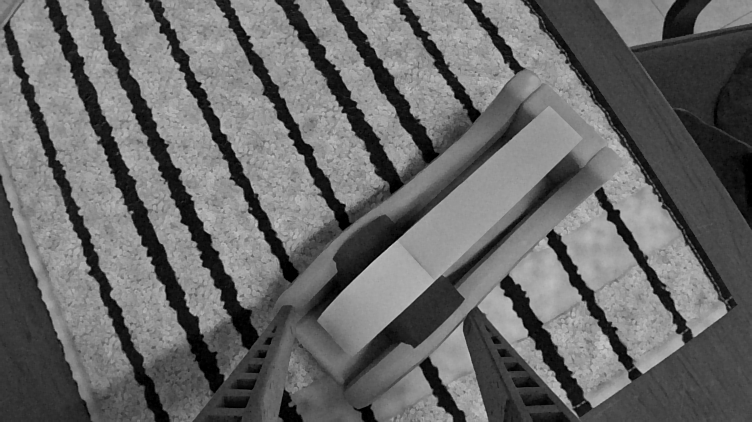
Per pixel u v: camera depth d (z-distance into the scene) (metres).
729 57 0.595
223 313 0.245
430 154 0.263
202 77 0.271
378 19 0.279
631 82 0.278
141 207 0.255
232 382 0.149
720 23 1.126
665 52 0.599
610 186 0.261
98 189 0.257
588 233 0.256
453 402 0.238
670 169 0.268
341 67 0.273
